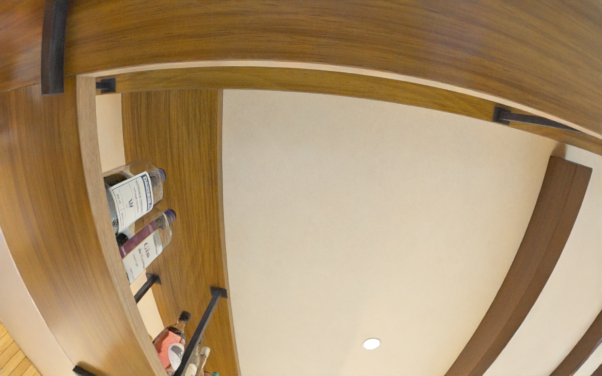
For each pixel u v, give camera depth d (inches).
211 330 37.99
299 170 29.70
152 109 26.10
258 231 32.73
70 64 7.77
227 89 26.32
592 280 34.59
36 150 9.23
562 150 26.37
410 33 7.20
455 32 7.01
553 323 38.88
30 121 8.69
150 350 14.86
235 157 29.52
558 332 40.29
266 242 33.24
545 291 35.29
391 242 32.40
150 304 39.54
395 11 6.97
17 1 6.28
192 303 35.97
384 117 27.11
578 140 23.96
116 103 27.58
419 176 29.18
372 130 27.69
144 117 26.45
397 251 32.84
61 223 10.67
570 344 42.89
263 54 7.72
